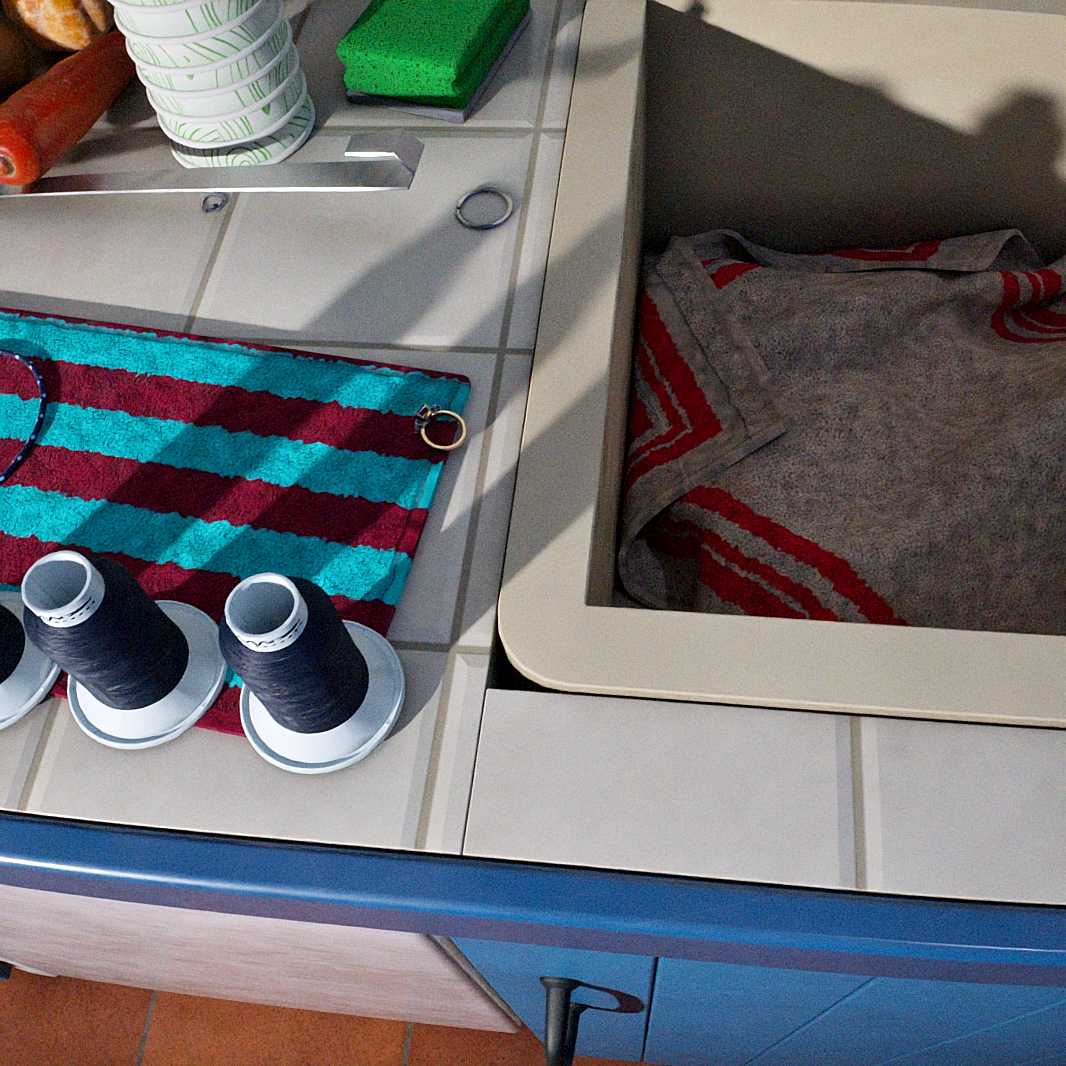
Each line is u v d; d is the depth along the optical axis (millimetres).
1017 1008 504
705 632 399
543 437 449
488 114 563
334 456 453
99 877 377
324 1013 1187
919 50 606
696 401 651
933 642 391
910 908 350
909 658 388
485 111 565
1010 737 377
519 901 360
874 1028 619
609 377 467
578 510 430
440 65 533
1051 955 340
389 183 480
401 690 395
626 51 573
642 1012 655
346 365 478
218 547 434
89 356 491
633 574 637
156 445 463
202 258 524
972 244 702
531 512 431
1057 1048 660
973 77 617
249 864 372
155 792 388
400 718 396
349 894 365
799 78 633
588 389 460
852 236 738
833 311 649
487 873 365
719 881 362
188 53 490
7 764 398
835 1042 710
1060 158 659
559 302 486
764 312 676
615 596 635
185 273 520
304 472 450
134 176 523
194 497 448
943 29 592
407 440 455
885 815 367
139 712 391
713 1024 677
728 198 720
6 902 674
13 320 507
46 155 524
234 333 498
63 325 502
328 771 383
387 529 433
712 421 638
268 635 328
